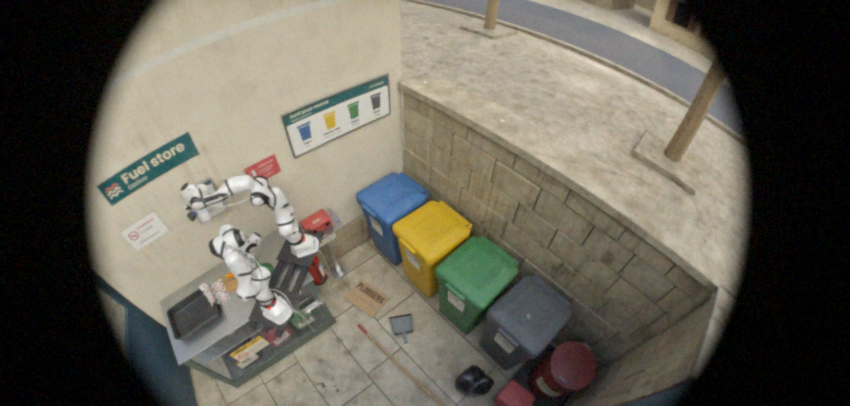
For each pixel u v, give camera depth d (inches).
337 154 100.04
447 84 97.97
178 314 73.30
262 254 90.16
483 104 89.17
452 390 94.80
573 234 75.74
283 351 97.66
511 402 81.24
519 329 75.94
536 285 85.13
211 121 64.54
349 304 117.30
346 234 126.31
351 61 82.86
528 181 79.51
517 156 78.46
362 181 116.12
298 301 92.42
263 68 66.61
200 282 81.67
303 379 95.62
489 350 98.53
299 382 94.71
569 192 71.17
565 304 81.23
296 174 92.83
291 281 84.21
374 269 128.67
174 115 56.78
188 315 73.57
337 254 129.77
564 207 74.10
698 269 48.89
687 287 53.15
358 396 92.77
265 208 91.29
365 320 112.88
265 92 70.74
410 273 117.62
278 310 72.83
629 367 66.47
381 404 91.16
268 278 68.36
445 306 105.00
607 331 80.18
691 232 55.68
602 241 68.88
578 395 86.43
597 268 73.97
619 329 76.19
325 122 89.13
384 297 119.47
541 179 75.89
